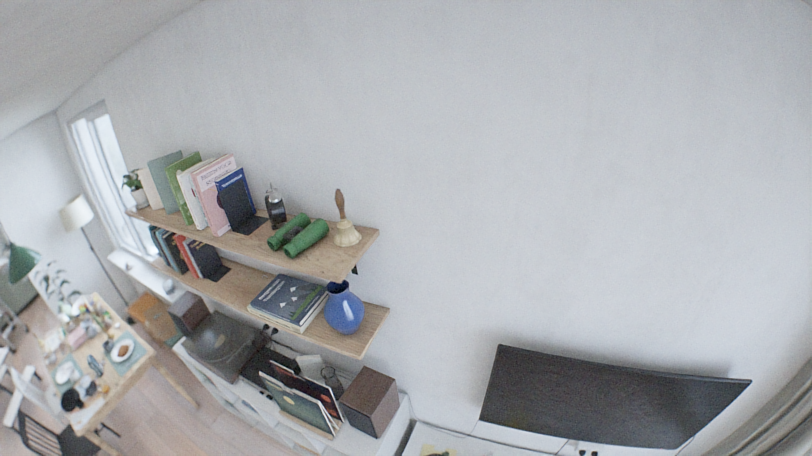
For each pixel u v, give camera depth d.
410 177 0.825
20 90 0.582
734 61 0.347
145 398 2.100
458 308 1.014
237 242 0.962
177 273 1.401
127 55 1.015
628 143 0.556
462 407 1.367
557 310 0.860
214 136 1.045
